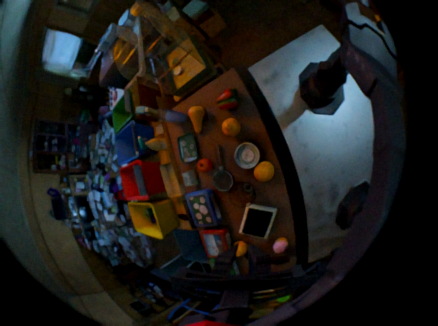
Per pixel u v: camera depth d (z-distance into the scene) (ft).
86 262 4.619
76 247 5.036
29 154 5.313
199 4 3.991
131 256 5.549
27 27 2.467
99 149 8.363
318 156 1.081
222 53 4.851
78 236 5.556
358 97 0.727
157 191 3.040
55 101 9.375
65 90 8.843
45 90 8.014
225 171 1.698
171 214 2.943
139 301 2.670
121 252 5.790
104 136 8.388
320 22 2.361
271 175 1.298
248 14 4.212
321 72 0.827
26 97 6.377
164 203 2.973
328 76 0.780
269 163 1.354
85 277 3.291
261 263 0.275
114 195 6.984
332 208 0.771
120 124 4.436
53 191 6.318
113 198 7.183
